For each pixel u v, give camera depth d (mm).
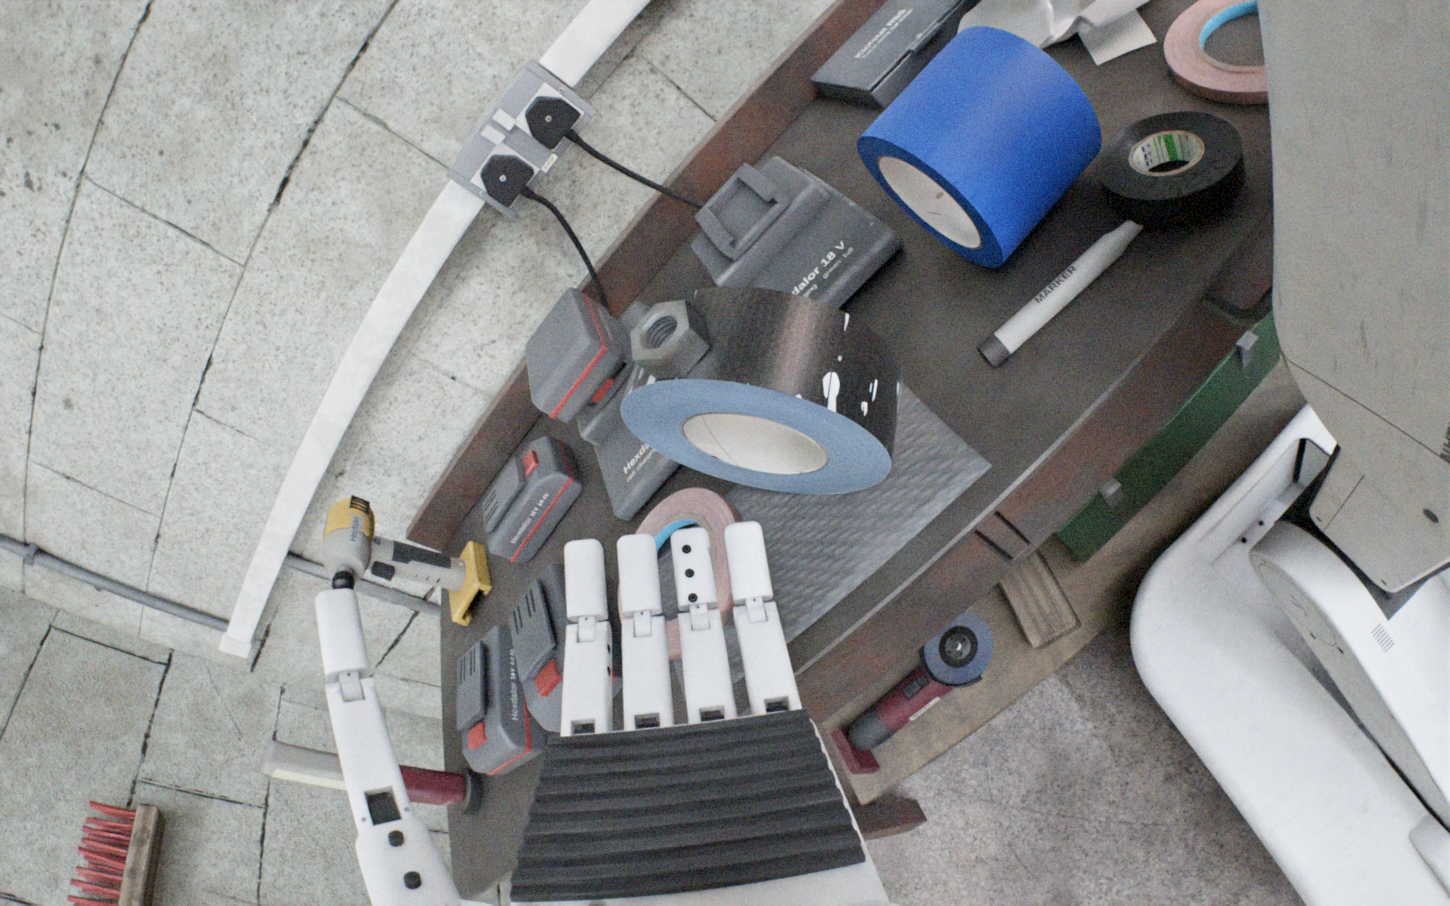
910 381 355
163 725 690
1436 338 91
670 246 660
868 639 381
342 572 519
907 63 478
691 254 635
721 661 186
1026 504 346
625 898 97
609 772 133
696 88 599
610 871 100
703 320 265
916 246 399
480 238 623
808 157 555
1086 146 273
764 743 144
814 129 573
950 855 941
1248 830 631
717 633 196
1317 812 387
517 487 560
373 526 603
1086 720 896
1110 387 263
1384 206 83
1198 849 670
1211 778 708
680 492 448
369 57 464
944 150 269
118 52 347
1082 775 856
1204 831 677
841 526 344
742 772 131
